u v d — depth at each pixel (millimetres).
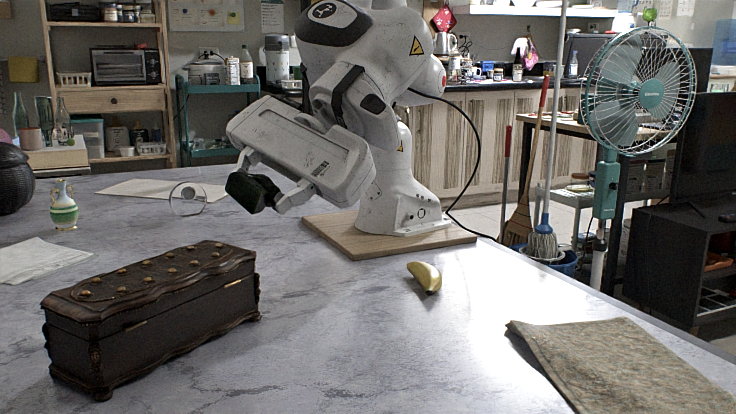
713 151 2469
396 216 1373
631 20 4744
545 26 4980
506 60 4902
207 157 4099
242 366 863
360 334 958
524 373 851
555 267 2565
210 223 1509
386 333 962
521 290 1128
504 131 4354
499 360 885
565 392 799
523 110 4368
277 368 858
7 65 3500
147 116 3879
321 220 1488
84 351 770
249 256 962
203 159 4091
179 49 3862
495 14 4603
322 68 834
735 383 831
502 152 4392
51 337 808
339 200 699
